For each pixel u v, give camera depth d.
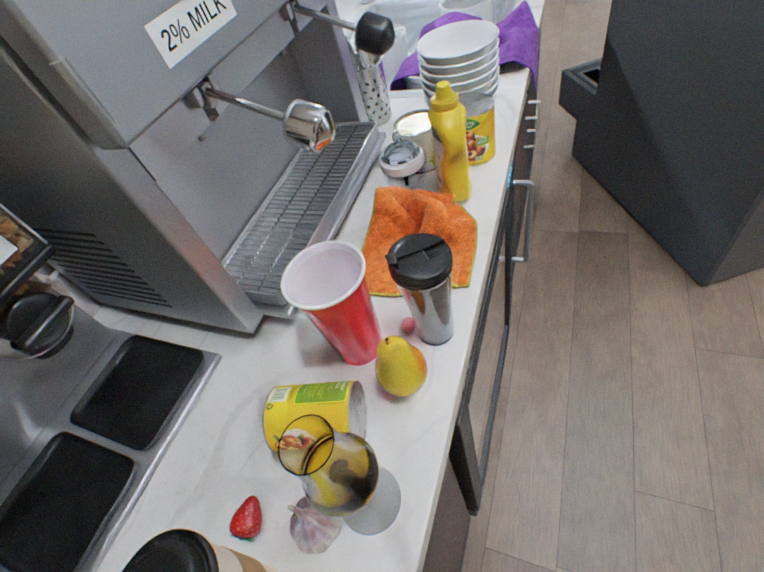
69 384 0.614
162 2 0.349
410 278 0.409
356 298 0.438
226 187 0.638
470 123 0.683
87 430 0.569
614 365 1.303
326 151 0.779
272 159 0.734
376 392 0.513
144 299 0.621
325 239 0.659
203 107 0.460
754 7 0.933
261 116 0.694
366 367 0.539
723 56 1.047
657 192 1.457
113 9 0.313
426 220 0.610
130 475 0.493
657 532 1.017
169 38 0.359
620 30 1.381
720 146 1.142
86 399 0.595
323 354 0.568
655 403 1.204
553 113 2.234
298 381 0.550
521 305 1.525
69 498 0.505
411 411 0.486
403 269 0.423
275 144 0.737
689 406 1.177
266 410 0.449
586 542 1.039
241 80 0.508
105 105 0.316
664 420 1.170
